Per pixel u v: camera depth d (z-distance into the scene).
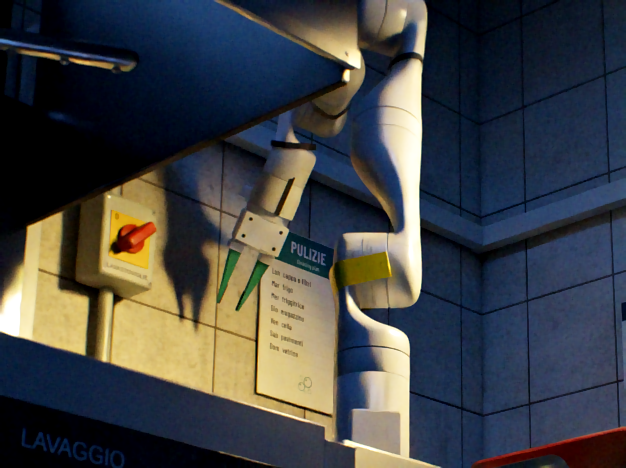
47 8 2.330
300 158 2.519
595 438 2.517
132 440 1.487
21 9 2.467
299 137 2.881
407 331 2.987
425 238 3.088
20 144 2.266
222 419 1.581
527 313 3.096
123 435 1.481
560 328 3.031
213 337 2.618
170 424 1.530
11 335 1.416
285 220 2.537
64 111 2.232
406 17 2.235
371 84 3.067
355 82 2.400
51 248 2.411
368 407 1.929
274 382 2.688
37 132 2.264
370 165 2.094
